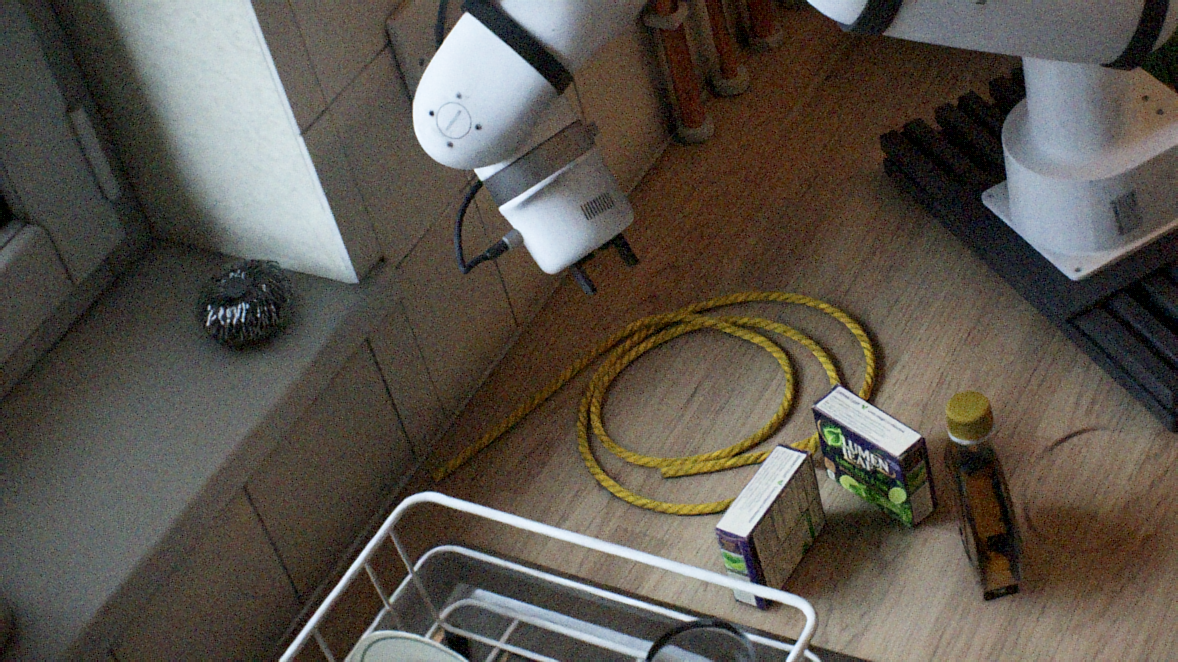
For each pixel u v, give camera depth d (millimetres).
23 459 1341
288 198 1391
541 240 1308
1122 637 1267
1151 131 1462
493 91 1232
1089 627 1278
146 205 1490
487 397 1559
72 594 1231
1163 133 1457
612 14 1231
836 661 1292
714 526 1410
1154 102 1487
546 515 1449
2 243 1370
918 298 1553
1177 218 1486
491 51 1226
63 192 1387
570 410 1530
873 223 1633
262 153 1371
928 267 1579
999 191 1553
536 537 1434
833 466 1408
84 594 1229
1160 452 1382
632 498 1436
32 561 1261
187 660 1313
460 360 1545
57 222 1386
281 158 1363
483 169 1303
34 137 1353
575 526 1435
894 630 1308
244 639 1364
